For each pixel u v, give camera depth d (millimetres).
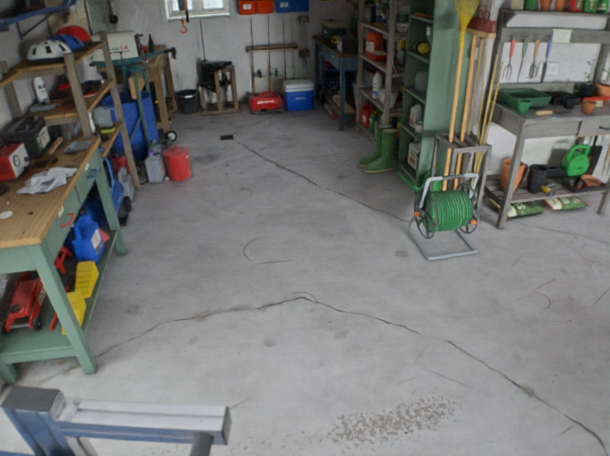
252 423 1863
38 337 2011
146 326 2372
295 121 5235
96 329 2350
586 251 2887
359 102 4729
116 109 3385
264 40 5565
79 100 2462
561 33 2851
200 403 1951
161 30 5246
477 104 3118
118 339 2288
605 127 2839
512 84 2993
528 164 3489
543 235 3065
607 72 2990
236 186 3797
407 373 2079
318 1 5431
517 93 3011
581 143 3413
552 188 3213
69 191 1996
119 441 1779
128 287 2658
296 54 5737
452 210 2767
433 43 2973
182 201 3586
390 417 1876
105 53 3148
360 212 3382
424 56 3215
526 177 3375
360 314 2434
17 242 1616
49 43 2392
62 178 2017
